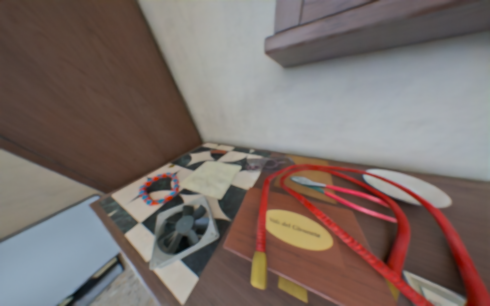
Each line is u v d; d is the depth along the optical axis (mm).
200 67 326
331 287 91
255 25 219
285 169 283
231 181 284
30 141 206
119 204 255
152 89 346
